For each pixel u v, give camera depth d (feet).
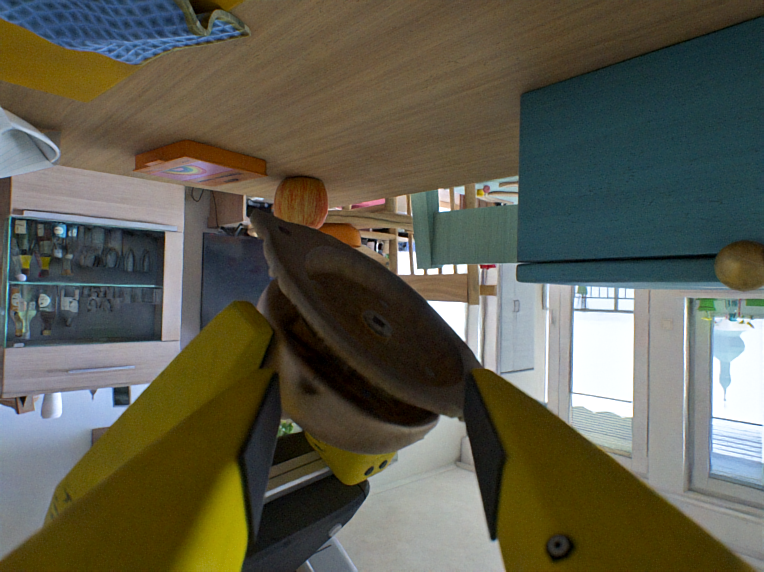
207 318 10.240
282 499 0.612
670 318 12.832
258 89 1.336
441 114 1.487
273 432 0.356
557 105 1.241
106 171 2.325
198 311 11.168
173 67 1.218
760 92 0.937
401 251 13.439
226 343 0.398
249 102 1.430
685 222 1.021
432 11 0.951
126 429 0.414
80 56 1.161
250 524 0.297
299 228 0.489
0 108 1.129
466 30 1.016
